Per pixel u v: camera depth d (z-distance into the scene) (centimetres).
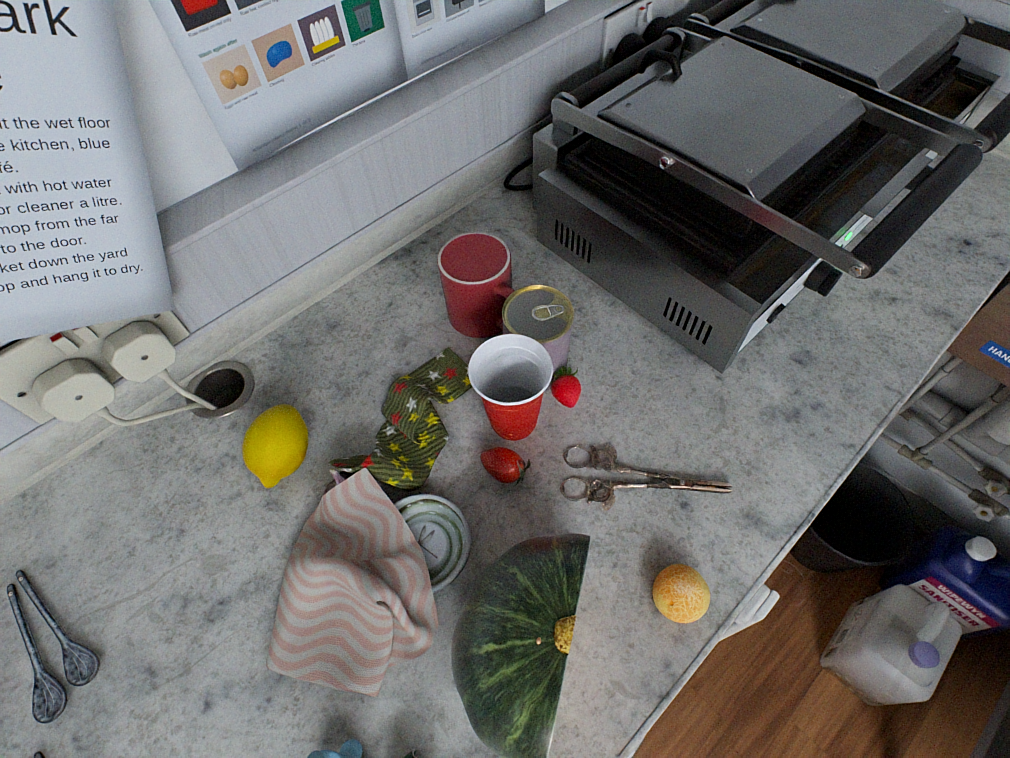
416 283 75.4
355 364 68.8
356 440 63.6
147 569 56.4
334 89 58.6
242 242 56.9
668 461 61.9
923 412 127.0
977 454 123.6
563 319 61.0
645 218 63.4
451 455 62.5
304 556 52.8
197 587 55.5
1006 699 107.0
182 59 47.4
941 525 143.1
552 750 48.3
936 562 122.9
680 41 72.6
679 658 51.8
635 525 58.3
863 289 74.2
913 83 69.1
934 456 132.1
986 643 134.0
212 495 60.4
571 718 49.5
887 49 66.9
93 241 46.3
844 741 124.1
